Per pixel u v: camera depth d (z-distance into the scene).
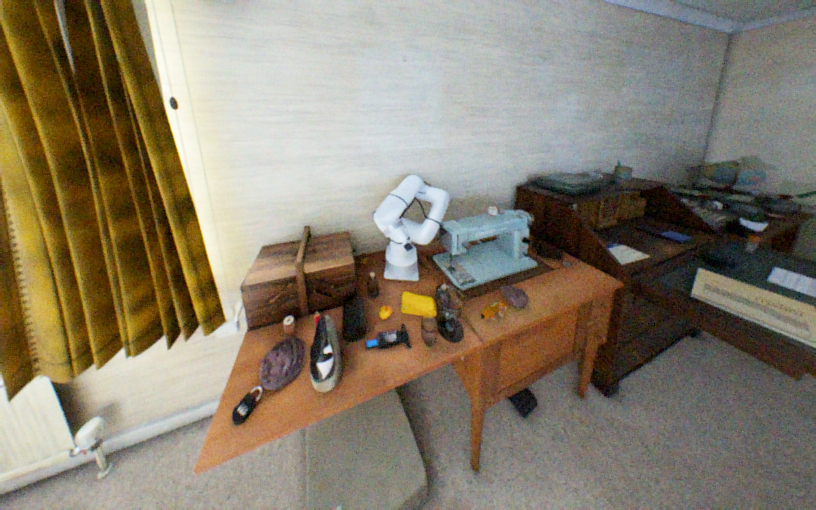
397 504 0.535
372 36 0.764
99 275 0.486
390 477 0.576
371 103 0.800
